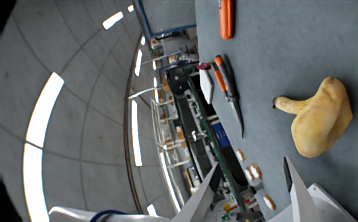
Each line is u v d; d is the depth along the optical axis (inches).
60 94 28.28
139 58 200.59
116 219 2.46
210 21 9.32
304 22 2.26
